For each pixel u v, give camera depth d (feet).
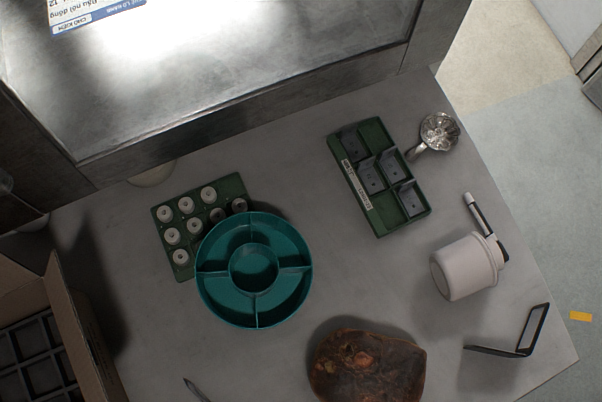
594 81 5.718
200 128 1.918
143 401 2.456
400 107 2.972
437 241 2.726
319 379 2.260
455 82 6.034
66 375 2.402
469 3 1.821
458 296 2.432
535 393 4.905
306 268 2.381
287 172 2.841
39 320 2.425
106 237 2.720
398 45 1.940
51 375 2.408
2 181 1.287
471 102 5.951
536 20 6.391
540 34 6.316
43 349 2.449
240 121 2.002
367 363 2.222
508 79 6.068
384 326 2.587
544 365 2.512
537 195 5.593
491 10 6.413
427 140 2.885
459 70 6.090
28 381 2.362
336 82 2.026
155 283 2.646
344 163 2.798
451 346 2.553
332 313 2.607
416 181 2.771
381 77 2.146
